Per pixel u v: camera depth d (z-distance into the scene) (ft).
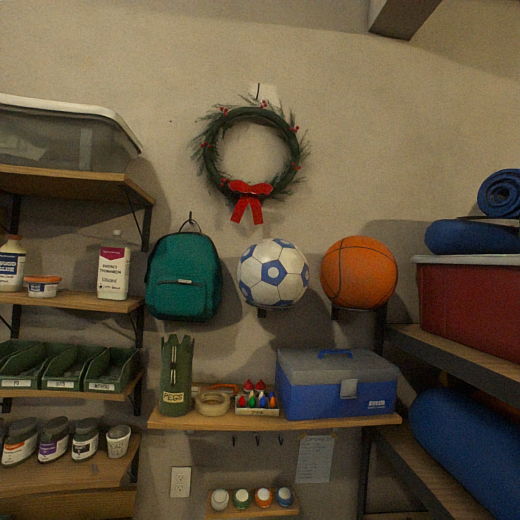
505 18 3.470
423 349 2.235
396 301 3.148
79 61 2.699
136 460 2.689
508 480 1.676
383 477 3.093
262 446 2.894
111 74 2.743
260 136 2.959
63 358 2.340
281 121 2.839
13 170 1.753
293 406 2.209
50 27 2.666
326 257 2.514
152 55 2.808
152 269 2.385
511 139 3.456
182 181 2.835
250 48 2.966
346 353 2.753
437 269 2.517
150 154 2.792
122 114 2.755
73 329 2.646
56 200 2.645
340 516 3.006
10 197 2.580
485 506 1.828
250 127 2.946
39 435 2.540
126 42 2.771
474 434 1.950
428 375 3.200
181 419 2.082
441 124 3.302
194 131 2.861
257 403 2.443
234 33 2.943
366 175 3.126
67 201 2.662
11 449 2.172
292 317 2.968
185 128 2.848
